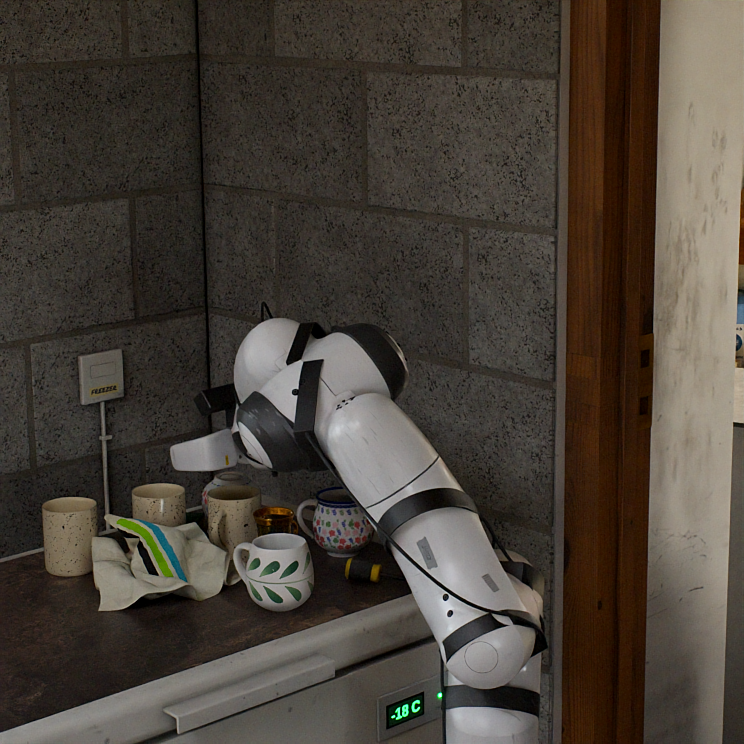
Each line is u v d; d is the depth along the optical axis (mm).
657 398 2824
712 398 2923
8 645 2409
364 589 2603
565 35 2545
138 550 2600
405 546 2044
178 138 3141
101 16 2995
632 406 2656
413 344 2854
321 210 2965
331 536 2713
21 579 2663
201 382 3262
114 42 3021
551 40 2539
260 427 2086
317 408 2087
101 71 3011
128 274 3114
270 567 2481
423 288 2816
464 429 2800
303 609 2527
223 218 3163
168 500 2716
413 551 2041
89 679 2292
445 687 2129
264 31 2998
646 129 2595
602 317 2595
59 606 2551
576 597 2719
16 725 2157
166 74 3103
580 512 2684
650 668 2925
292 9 2939
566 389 2665
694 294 2846
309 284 3019
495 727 2078
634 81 2541
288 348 2176
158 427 3211
